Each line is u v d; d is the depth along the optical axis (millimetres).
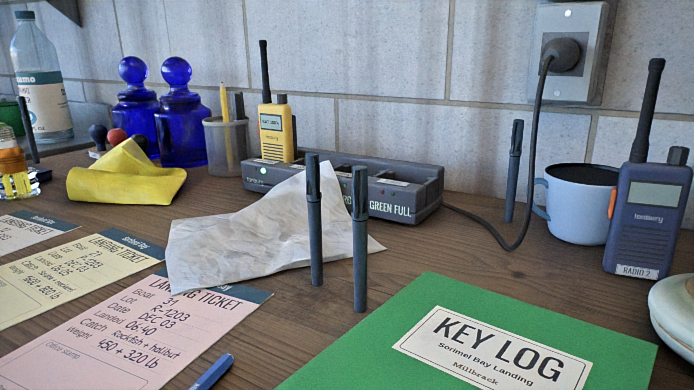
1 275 491
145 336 386
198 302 434
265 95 712
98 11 1101
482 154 698
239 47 896
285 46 836
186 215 651
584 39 530
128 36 1068
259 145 943
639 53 557
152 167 734
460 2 651
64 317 416
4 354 368
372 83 763
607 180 527
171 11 968
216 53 933
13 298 446
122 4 1046
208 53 945
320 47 797
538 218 618
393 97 750
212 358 359
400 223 610
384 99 760
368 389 299
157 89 1067
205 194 737
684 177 417
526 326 360
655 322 360
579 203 511
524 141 659
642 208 439
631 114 580
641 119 424
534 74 570
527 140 657
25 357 363
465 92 684
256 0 841
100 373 344
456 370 314
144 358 359
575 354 328
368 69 760
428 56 699
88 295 451
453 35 670
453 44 674
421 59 706
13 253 544
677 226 433
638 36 553
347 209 640
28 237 585
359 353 333
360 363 323
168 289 457
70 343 378
